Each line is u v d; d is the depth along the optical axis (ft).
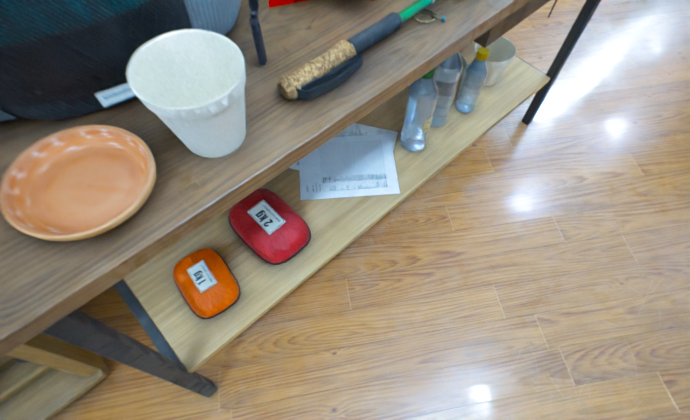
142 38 1.599
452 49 2.235
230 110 1.564
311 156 3.942
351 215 3.638
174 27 1.778
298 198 3.710
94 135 1.739
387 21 2.093
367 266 4.173
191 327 3.121
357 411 3.517
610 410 3.586
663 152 4.994
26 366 3.490
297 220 3.343
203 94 1.822
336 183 3.799
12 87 1.609
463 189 4.669
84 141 1.741
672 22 6.175
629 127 5.179
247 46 2.130
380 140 4.063
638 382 3.705
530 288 4.105
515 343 3.835
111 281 1.565
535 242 4.359
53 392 3.397
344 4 2.321
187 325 3.127
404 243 4.313
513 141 5.033
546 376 3.702
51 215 1.590
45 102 1.662
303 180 3.806
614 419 3.553
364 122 4.177
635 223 4.504
